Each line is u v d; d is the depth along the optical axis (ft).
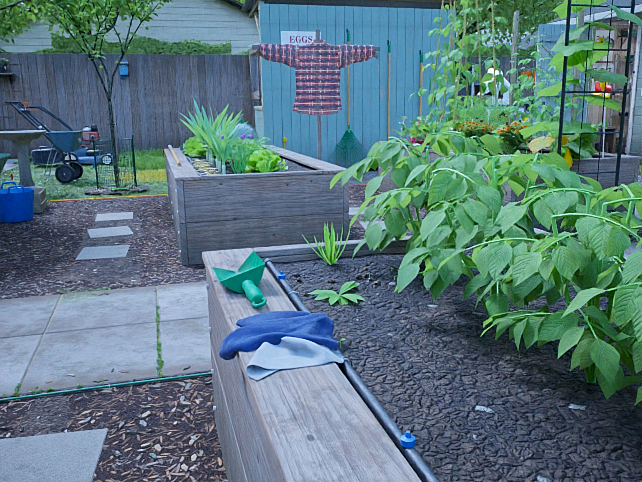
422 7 27.274
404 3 26.319
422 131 18.192
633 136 27.568
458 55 17.538
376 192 20.071
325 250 5.486
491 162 3.911
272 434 2.355
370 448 2.250
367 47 20.077
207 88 38.007
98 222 15.551
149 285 10.026
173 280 10.294
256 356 3.000
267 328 3.277
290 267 5.175
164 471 4.915
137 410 5.909
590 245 2.540
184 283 10.092
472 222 3.150
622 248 2.336
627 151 27.925
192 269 10.968
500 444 2.451
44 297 9.455
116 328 8.085
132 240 13.410
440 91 18.243
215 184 11.079
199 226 11.160
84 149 30.734
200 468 4.949
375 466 2.138
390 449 2.242
